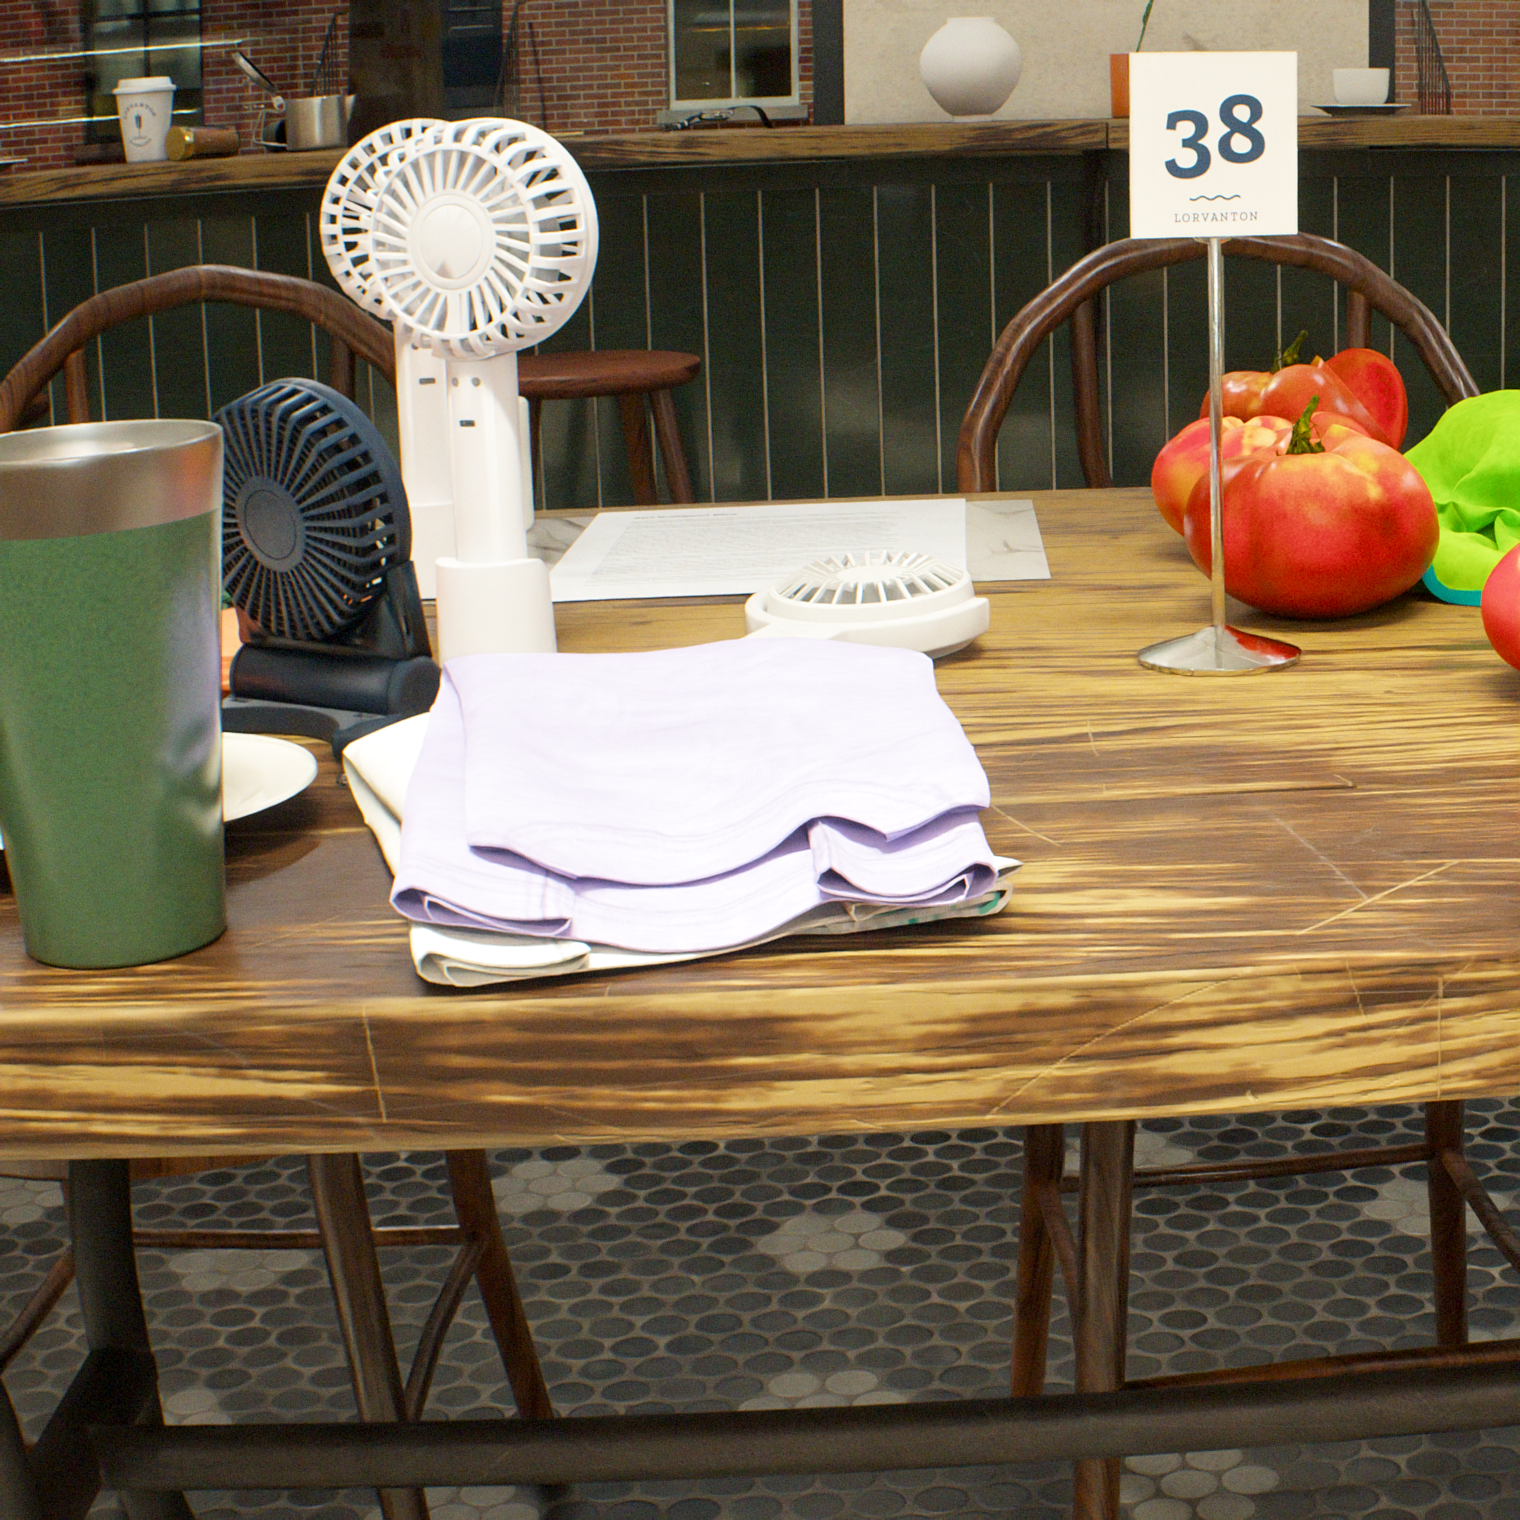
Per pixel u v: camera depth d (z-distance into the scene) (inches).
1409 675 43.28
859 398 158.60
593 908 29.14
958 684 42.55
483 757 30.88
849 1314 86.82
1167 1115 29.36
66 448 29.39
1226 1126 103.61
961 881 29.92
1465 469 55.02
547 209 41.28
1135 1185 76.41
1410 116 151.77
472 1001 27.66
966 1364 83.53
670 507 60.72
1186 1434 49.02
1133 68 41.60
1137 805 35.50
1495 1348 65.75
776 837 30.45
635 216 153.58
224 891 29.61
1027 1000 28.75
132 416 150.31
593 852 29.88
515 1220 93.23
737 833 30.96
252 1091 27.37
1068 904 31.21
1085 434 72.88
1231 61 42.13
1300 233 73.46
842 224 156.01
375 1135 27.74
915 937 29.95
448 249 41.59
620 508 60.68
